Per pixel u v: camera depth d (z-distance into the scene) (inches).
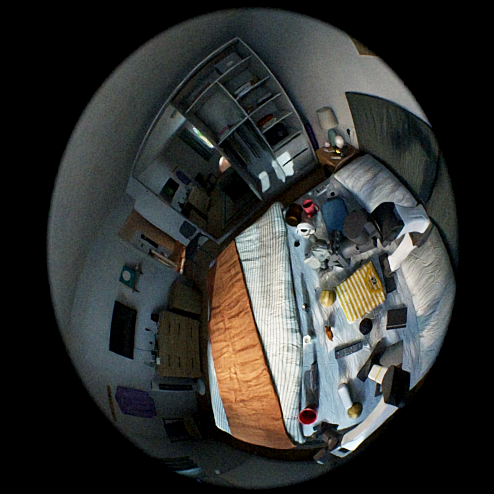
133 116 25.66
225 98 54.55
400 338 10.22
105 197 41.20
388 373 4.67
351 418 7.53
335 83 18.37
